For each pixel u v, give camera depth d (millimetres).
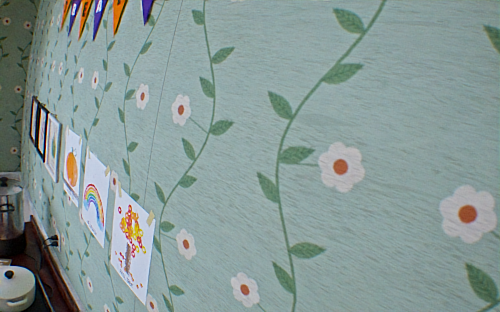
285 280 423
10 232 1204
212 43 523
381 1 328
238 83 482
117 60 781
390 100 328
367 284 342
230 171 493
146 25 680
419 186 306
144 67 678
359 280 349
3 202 1151
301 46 405
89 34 955
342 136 369
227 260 500
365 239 347
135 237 710
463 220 273
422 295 297
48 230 1400
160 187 629
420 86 305
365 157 349
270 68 440
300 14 405
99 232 870
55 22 1354
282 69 426
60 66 1207
